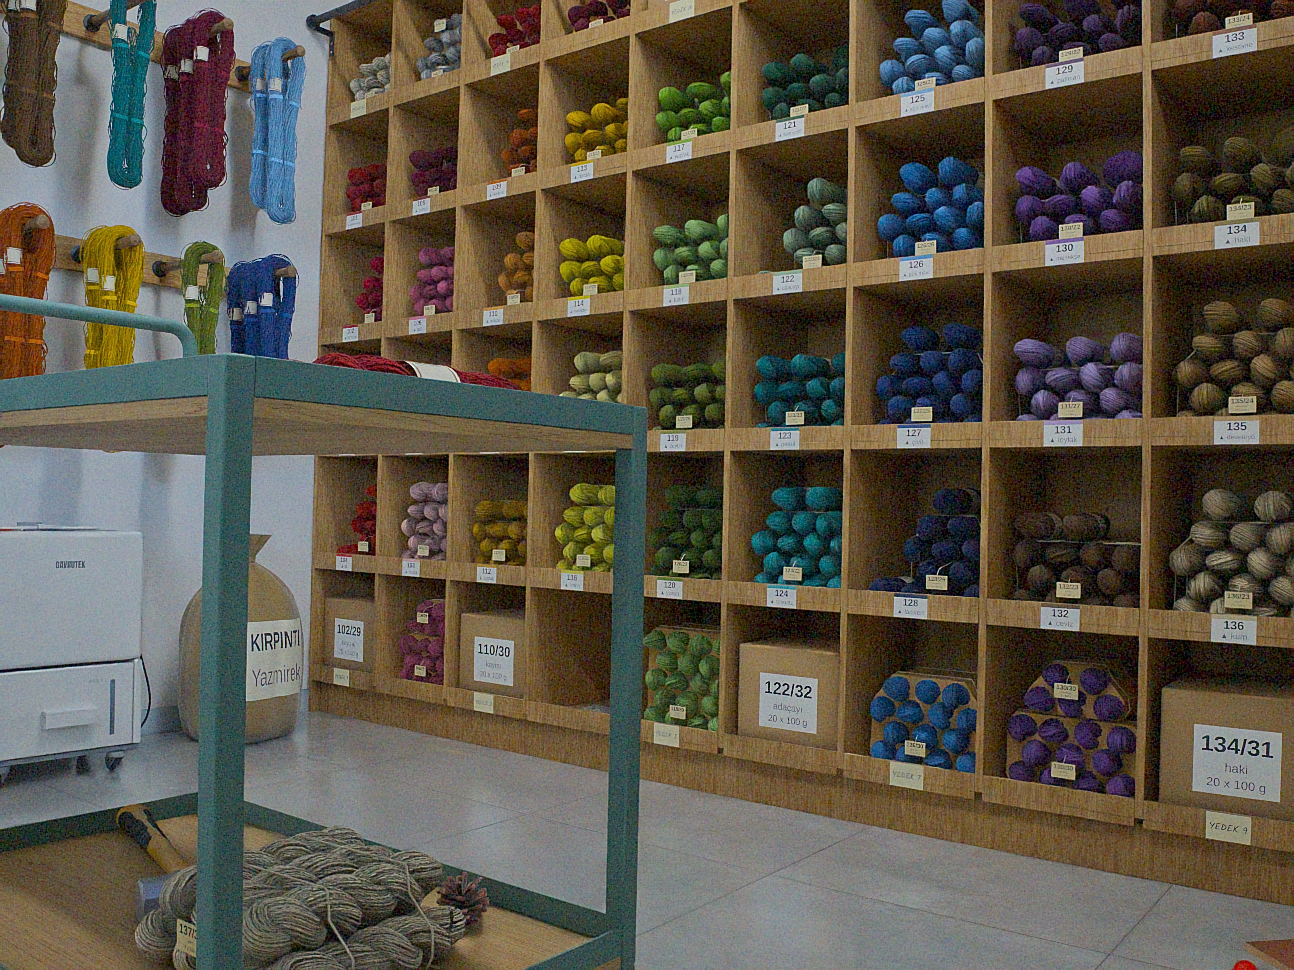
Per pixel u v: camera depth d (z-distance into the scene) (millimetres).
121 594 2670
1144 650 2051
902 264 2365
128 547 2683
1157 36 2111
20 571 2494
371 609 3408
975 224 2336
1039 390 2286
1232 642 1959
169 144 3056
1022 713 2282
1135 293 2411
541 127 3008
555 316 2955
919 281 2360
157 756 2865
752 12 2681
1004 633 2315
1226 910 1891
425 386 960
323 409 879
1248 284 2274
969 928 1808
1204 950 1714
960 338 2366
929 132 2465
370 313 3500
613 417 1159
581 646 3145
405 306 3431
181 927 1041
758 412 2712
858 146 2456
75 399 951
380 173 3520
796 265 2851
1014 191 2354
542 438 1077
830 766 2433
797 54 2596
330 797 2528
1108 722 2181
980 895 1967
